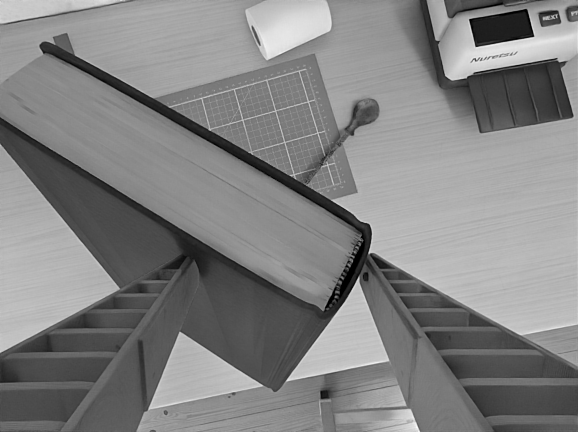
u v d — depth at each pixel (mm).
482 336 97
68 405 75
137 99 162
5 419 76
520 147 616
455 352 88
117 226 171
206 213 144
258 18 580
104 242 214
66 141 151
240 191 149
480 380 78
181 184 148
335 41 650
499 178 610
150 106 161
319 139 624
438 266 593
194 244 135
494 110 578
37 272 609
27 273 609
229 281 146
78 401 75
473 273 590
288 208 148
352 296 590
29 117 154
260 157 623
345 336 582
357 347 580
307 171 617
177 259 146
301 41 615
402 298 117
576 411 79
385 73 639
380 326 125
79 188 156
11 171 633
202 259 143
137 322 105
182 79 647
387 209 607
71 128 154
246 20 659
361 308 587
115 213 157
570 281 585
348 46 648
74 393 75
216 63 650
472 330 97
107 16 667
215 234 141
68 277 606
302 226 146
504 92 582
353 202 611
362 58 644
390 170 616
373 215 607
